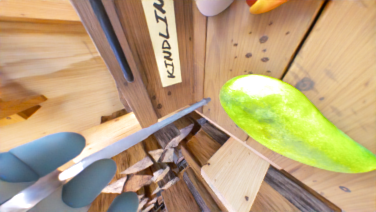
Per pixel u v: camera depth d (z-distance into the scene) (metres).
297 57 0.092
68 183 0.062
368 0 0.060
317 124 0.075
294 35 0.088
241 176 0.166
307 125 0.077
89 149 0.237
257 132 0.099
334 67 0.078
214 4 0.105
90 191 0.064
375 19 0.060
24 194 0.076
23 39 0.283
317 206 0.166
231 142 0.224
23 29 0.277
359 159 0.070
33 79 0.323
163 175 0.421
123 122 0.301
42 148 0.052
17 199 0.074
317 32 0.078
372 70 0.067
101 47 0.101
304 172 0.127
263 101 0.086
